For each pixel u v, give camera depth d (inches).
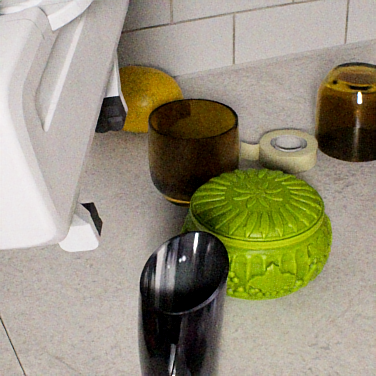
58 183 13.09
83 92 14.76
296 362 25.05
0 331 26.35
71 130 13.95
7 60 12.13
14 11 13.94
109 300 27.50
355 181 32.90
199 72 40.55
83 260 29.22
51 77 13.69
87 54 15.24
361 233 30.17
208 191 27.37
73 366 25.08
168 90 34.69
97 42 15.88
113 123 18.20
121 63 38.74
